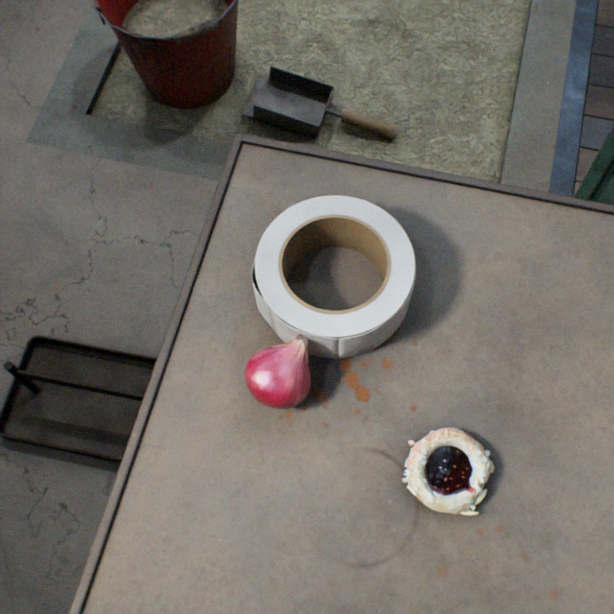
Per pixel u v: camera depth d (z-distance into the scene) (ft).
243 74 5.914
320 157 2.192
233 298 2.023
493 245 2.074
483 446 1.853
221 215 2.125
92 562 1.747
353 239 2.021
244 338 1.976
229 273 2.053
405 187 2.153
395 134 5.667
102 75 5.850
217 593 1.728
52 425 4.730
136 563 1.757
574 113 5.639
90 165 5.520
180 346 1.970
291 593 1.725
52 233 5.298
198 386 1.926
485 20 6.092
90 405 4.778
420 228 2.099
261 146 2.214
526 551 1.754
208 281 2.044
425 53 5.990
